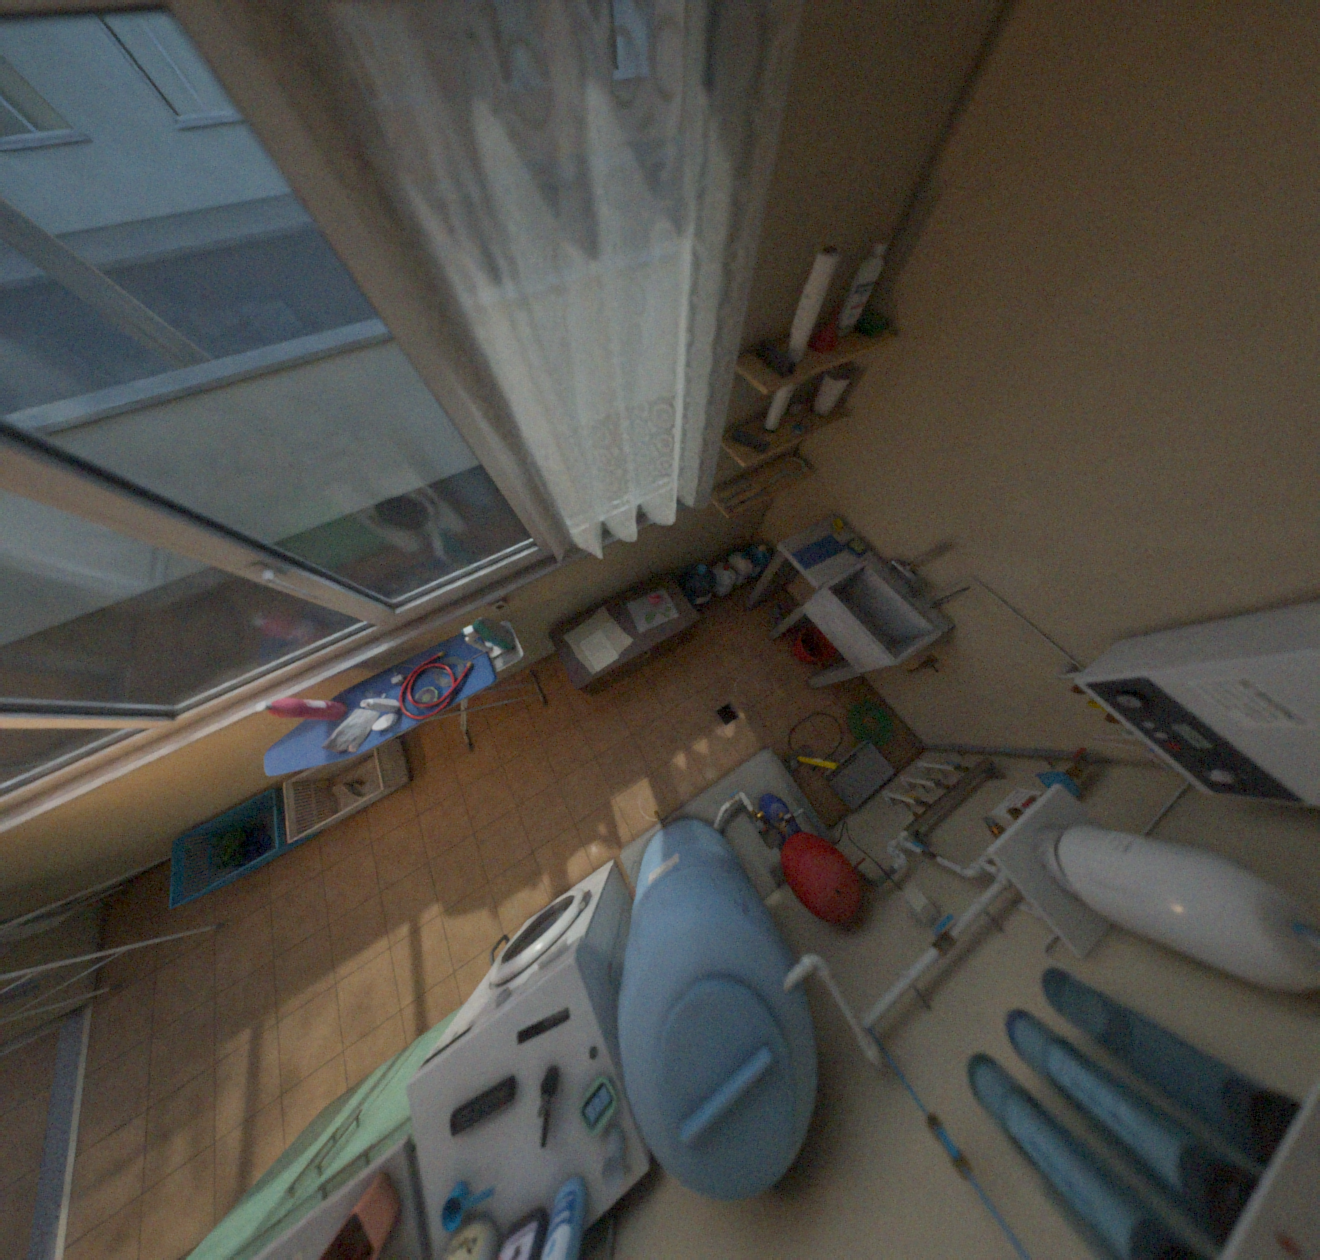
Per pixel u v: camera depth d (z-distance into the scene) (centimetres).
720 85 57.6
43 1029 144.6
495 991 109.4
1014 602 119.2
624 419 101.9
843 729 204.9
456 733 206.3
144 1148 136.2
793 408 133.7
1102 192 67.6
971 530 119.7
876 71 64.9
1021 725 140.3
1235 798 86.4
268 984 157.3
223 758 133.9
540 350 71.2
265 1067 145.7
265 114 40.1
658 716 209.5
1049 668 120.0
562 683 219.5
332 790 188.1
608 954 117.9
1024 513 104.2
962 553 126.4
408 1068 123.3
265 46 37.9
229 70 37.3
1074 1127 56.8
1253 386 64.2
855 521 162.4
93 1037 150.3
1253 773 72.1
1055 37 64.1
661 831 164.8
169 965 160.7
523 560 134.7
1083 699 115.6
